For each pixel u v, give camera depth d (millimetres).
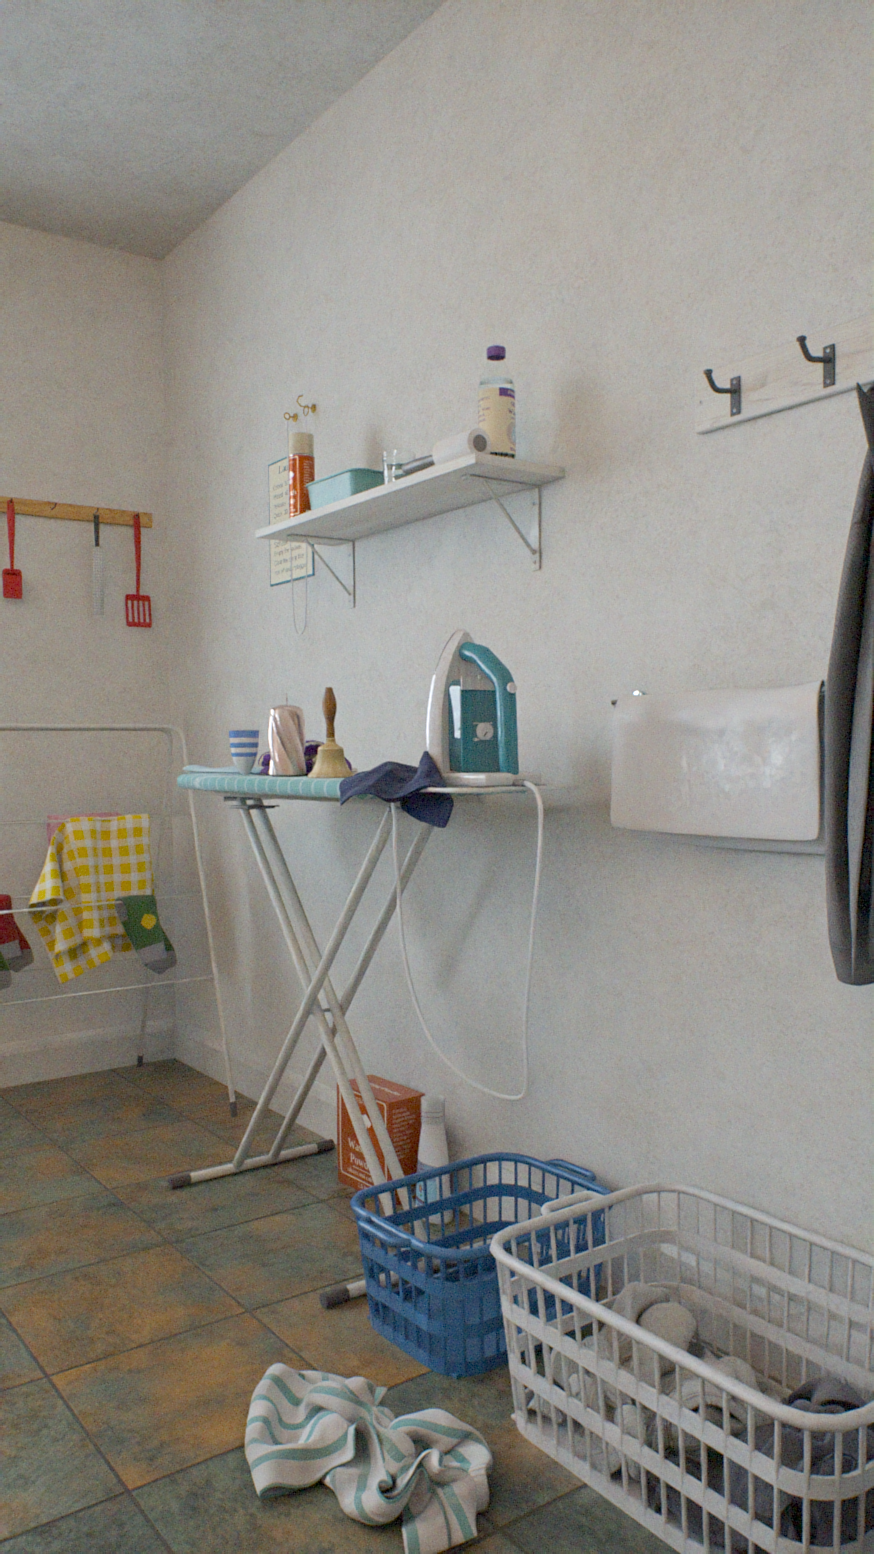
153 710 3454
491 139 2165
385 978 2544
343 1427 1498
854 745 1426
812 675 1619
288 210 2807
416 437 2391
